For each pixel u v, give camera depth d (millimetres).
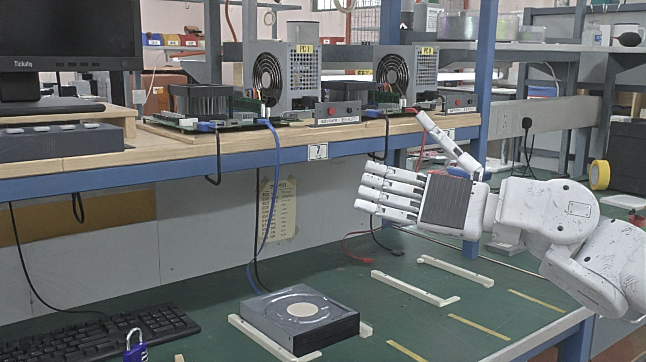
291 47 1107
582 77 2506
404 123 1163
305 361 928
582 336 1192
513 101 2102
